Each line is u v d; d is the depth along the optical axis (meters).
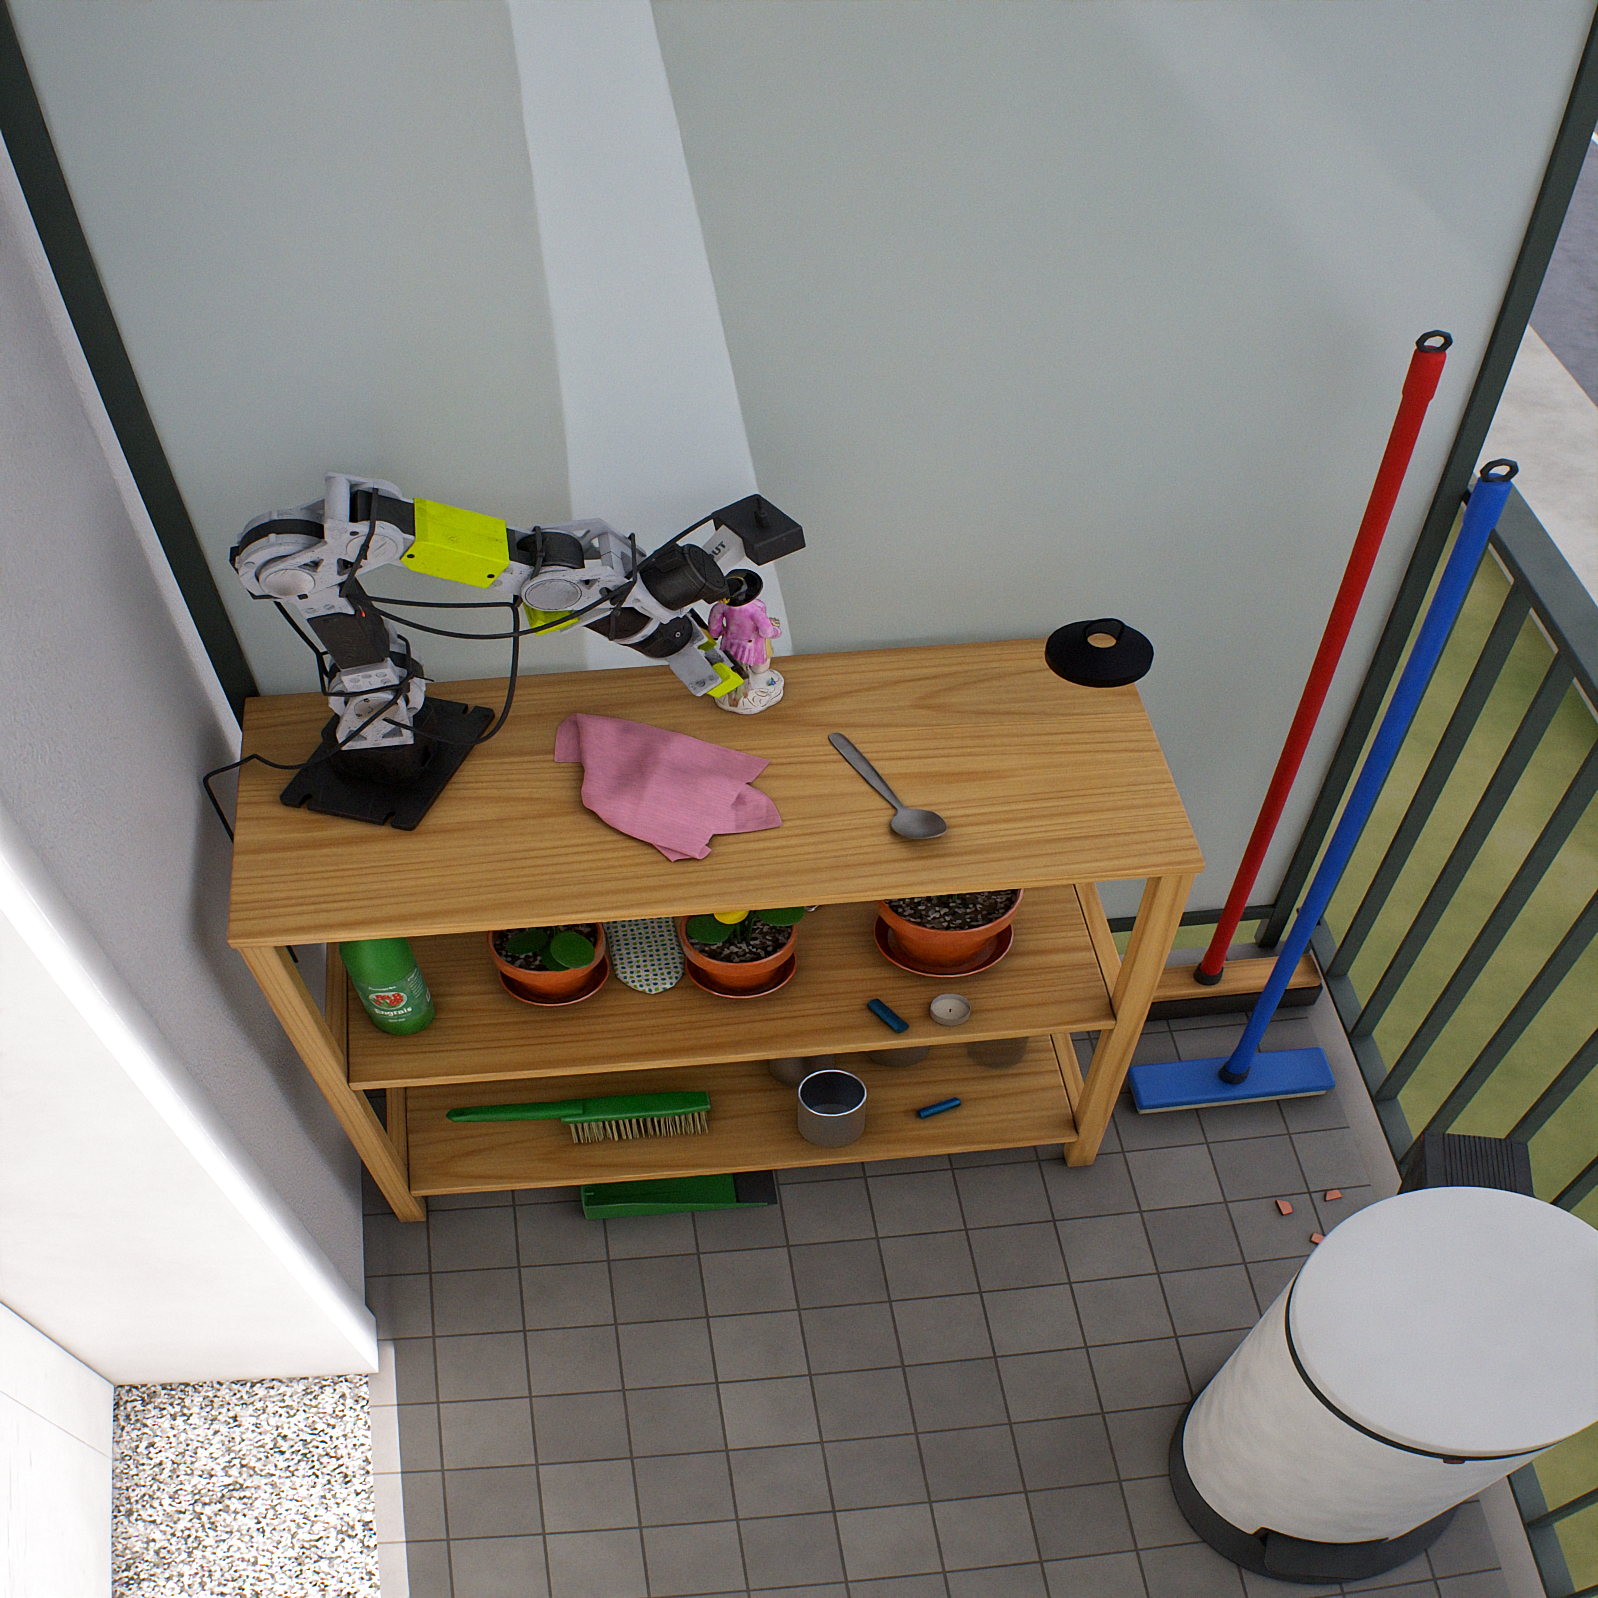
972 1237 2.224
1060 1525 1.958
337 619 1.534
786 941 1.913
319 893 1.646
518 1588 1.910
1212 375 1.589
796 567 1.763
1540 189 1.423
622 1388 2.087
